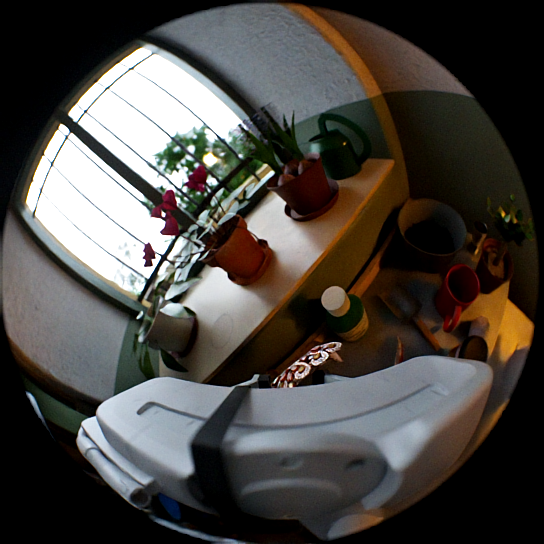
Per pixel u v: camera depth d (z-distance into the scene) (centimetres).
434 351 18.0
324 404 5.5
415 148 20.8
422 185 28.0
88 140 14.9
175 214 46.9
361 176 29.7
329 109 24.8
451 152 12.0
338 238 26.7
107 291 43.8
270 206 50.4
